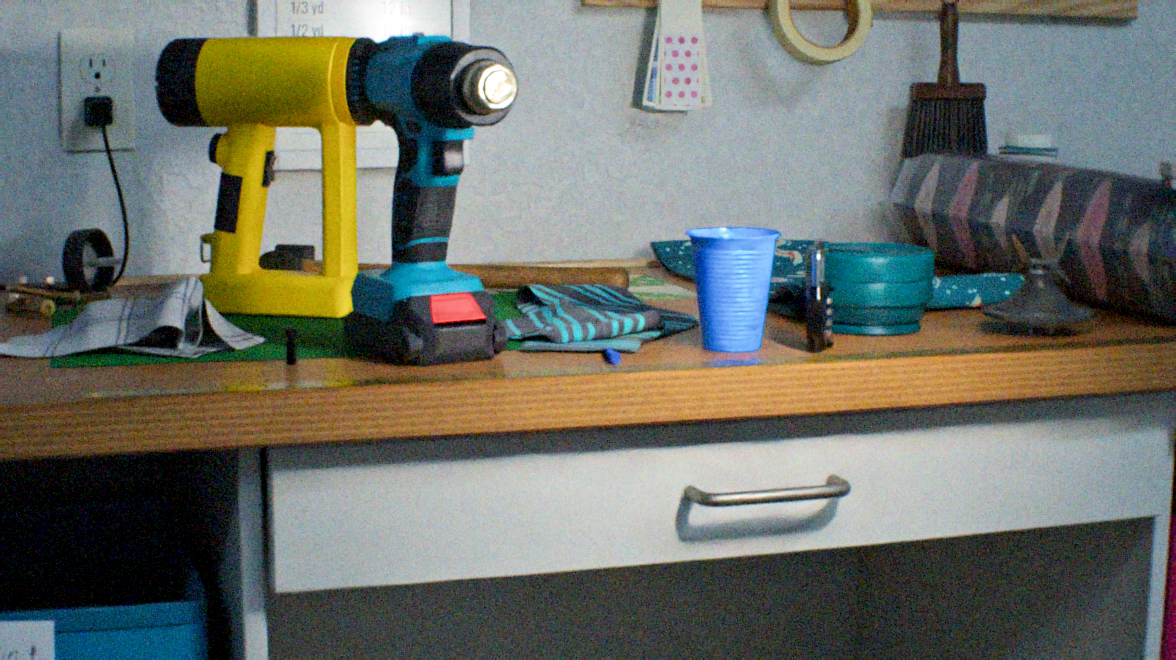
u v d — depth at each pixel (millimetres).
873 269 1456
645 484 1357
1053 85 2081
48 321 1549
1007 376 1393
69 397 1221
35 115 1780
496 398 1284
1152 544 1513
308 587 1298
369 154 1859
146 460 1834
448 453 1313
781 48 1984
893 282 1458
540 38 1910
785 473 1387
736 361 1356
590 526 1350
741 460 1376
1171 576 1557
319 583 1300
